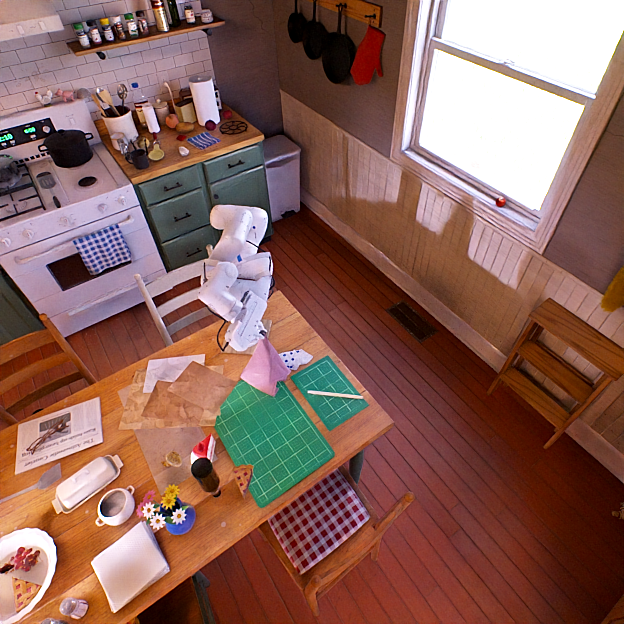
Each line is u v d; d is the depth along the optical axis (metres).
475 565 1.879
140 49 2.547
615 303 1.640
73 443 1.487
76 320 2.676
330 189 3.269
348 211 3.191
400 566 1.881
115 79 2.565
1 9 1.821
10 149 2.407
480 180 2.110
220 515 1.329
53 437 1.503
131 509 1.308
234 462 1.436
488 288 2.324
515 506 2.037
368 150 2.668
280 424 1.524
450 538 1.951
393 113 2.340
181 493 1.375
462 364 2.577
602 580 1.834
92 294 2.626
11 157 2.312
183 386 1.632
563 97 1.633
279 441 1.482
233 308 1.359
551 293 1.994
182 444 1.483
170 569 1.234
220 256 1.478
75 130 2.439
